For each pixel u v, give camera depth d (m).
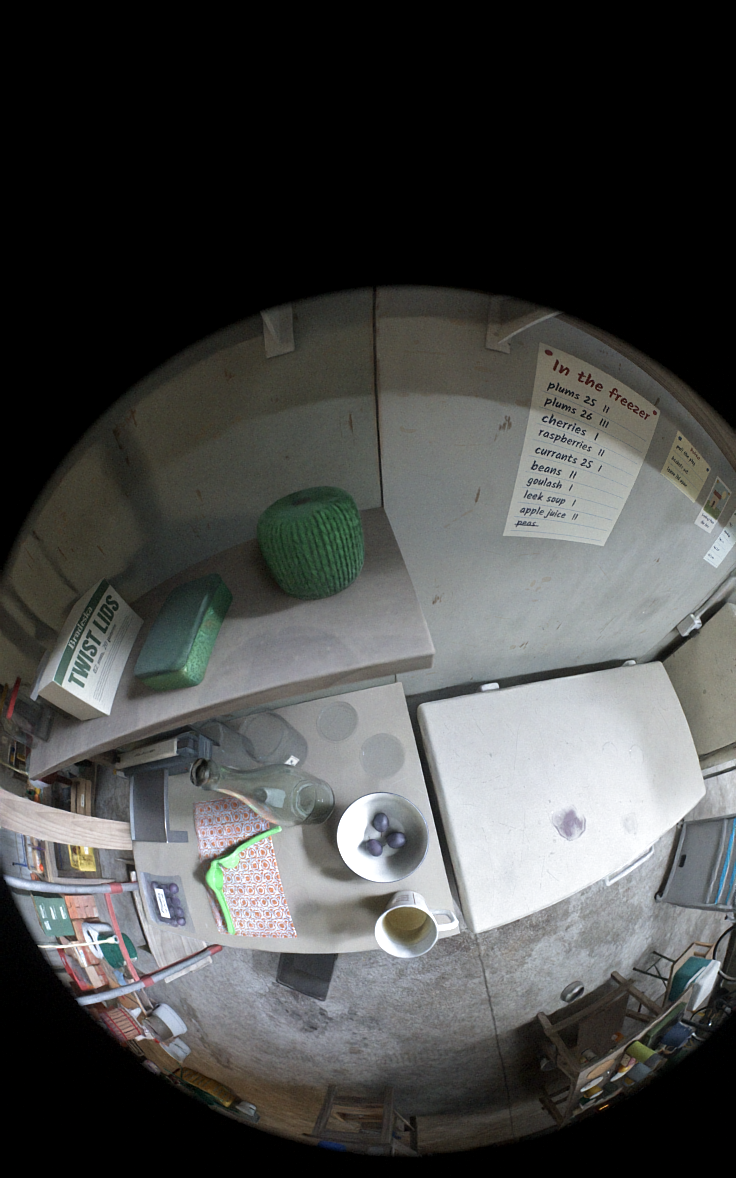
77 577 0.110
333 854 0.513
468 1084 0.544
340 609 0.180
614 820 0.530
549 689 0.654
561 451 0.168
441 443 0.174
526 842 0.523
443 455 0.189
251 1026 0.730
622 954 0.945
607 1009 0.605
